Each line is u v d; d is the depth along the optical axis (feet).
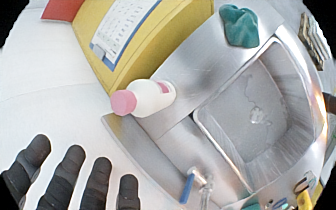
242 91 1.148
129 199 0.295
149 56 0.983
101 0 0.872
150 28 0.761
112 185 0.584
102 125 0.853
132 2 0.722
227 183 0.873
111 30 0.891
